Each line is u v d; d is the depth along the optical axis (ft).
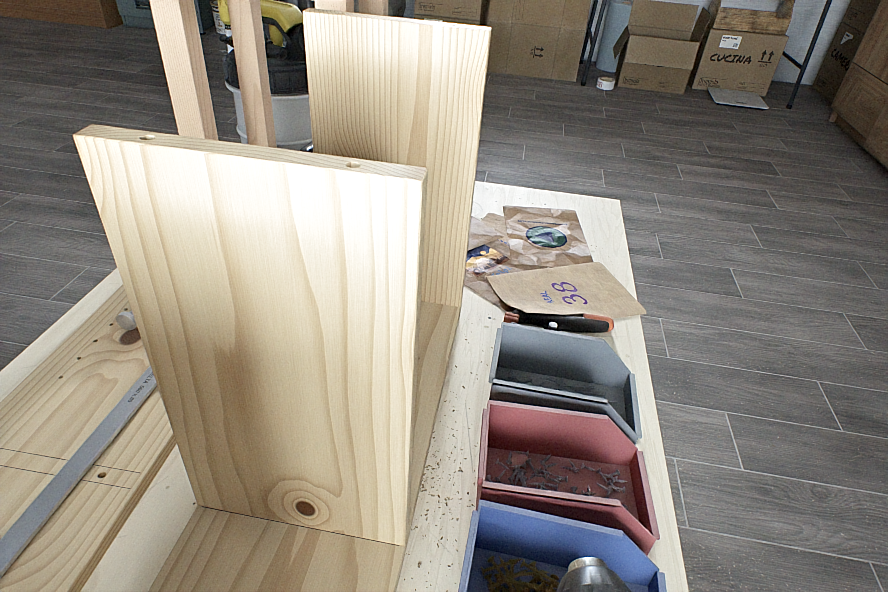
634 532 1.711
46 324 4.974
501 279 2.916
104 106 9.096
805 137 9.916
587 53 13.037
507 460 2.005
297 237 1.101
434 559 1.737
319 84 2.128
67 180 7.068
